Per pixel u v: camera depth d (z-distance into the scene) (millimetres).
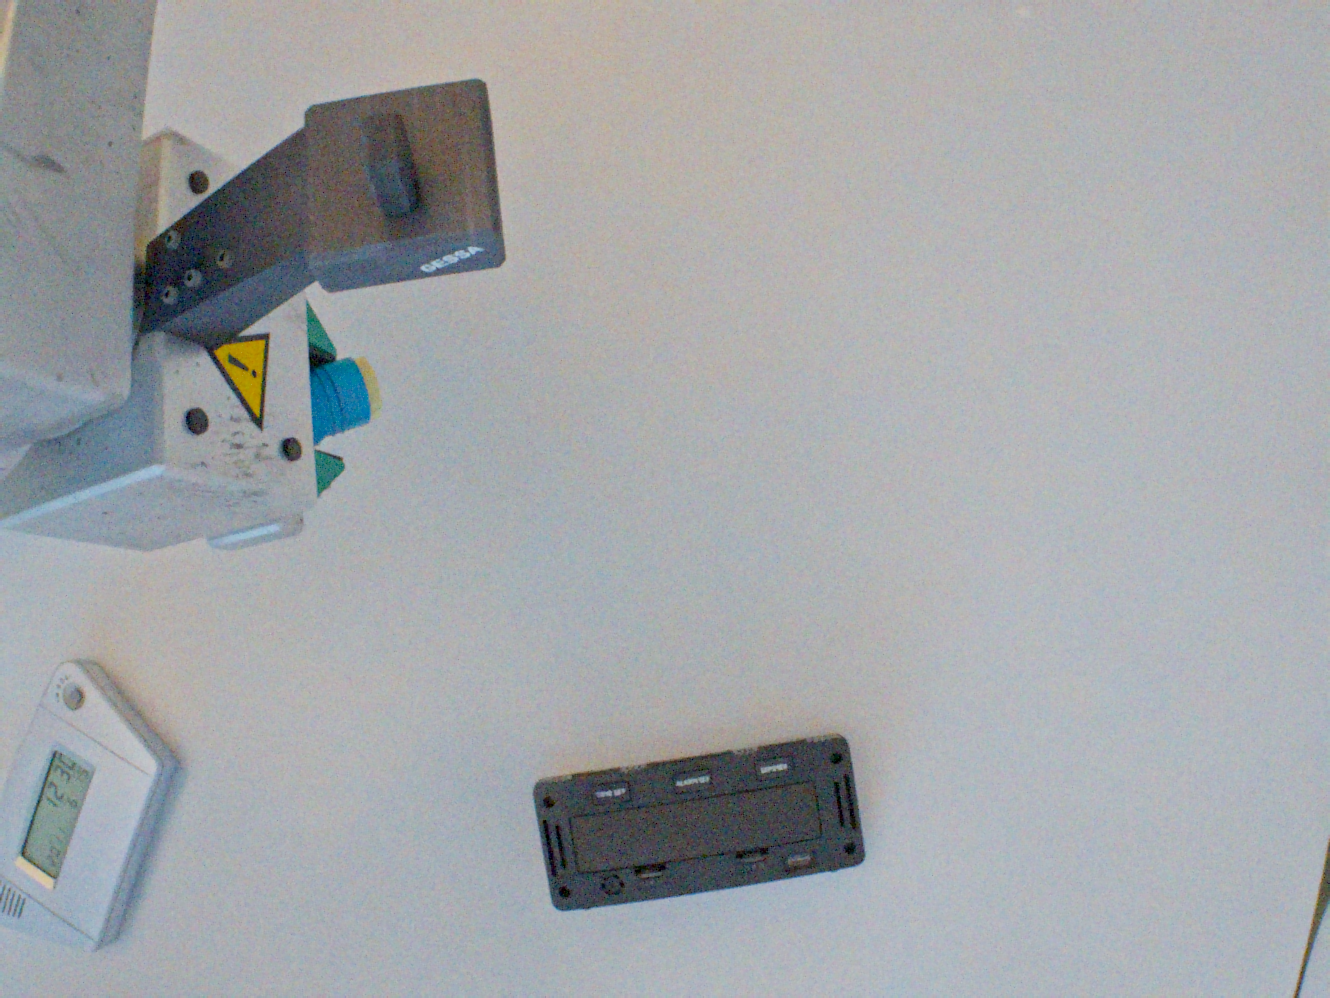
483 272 475
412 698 445
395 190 175
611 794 416
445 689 446
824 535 456
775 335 470
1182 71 494
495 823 437
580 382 467
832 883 433
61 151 145
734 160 483
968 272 475
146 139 221
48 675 446
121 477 206
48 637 448
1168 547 455
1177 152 486
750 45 493
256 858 434
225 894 431
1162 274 476
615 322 471
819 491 459
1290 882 430
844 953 428
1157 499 459
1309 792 437
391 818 437
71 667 424
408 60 493
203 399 220
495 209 186
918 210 480
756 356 468
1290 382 468
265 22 498
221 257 195
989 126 487
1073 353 469
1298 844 433
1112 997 423
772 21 496
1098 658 448
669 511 458
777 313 471
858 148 484
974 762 441
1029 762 441
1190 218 481
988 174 483
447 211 185
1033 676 447
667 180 481
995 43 495
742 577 454
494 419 464
